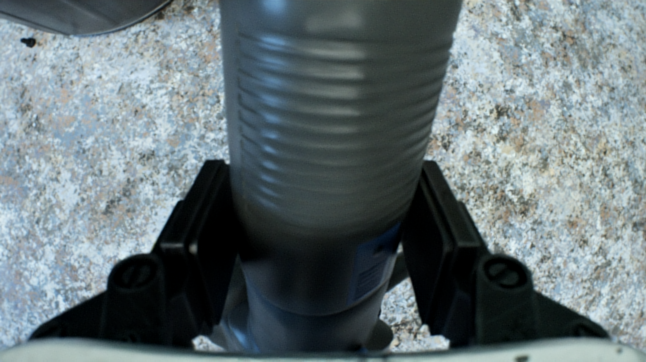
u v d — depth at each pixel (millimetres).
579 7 331
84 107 293
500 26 323
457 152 321
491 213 325
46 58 288
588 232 335
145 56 297
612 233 338
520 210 327
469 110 321
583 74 332
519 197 327
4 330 288
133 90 297
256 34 60
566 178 331
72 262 294
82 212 294
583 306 337
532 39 326
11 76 285
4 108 285
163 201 301
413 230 103
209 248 85
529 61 326
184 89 300
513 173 326
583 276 336
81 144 293
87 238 295
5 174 286
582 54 331
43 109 289
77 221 294
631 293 343
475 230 90
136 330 57
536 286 331
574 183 332
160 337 56
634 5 338
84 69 292
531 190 328
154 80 298
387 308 318
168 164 301
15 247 288
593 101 333
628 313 343
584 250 335
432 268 85
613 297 340
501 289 66
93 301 67
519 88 325
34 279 291
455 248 75
